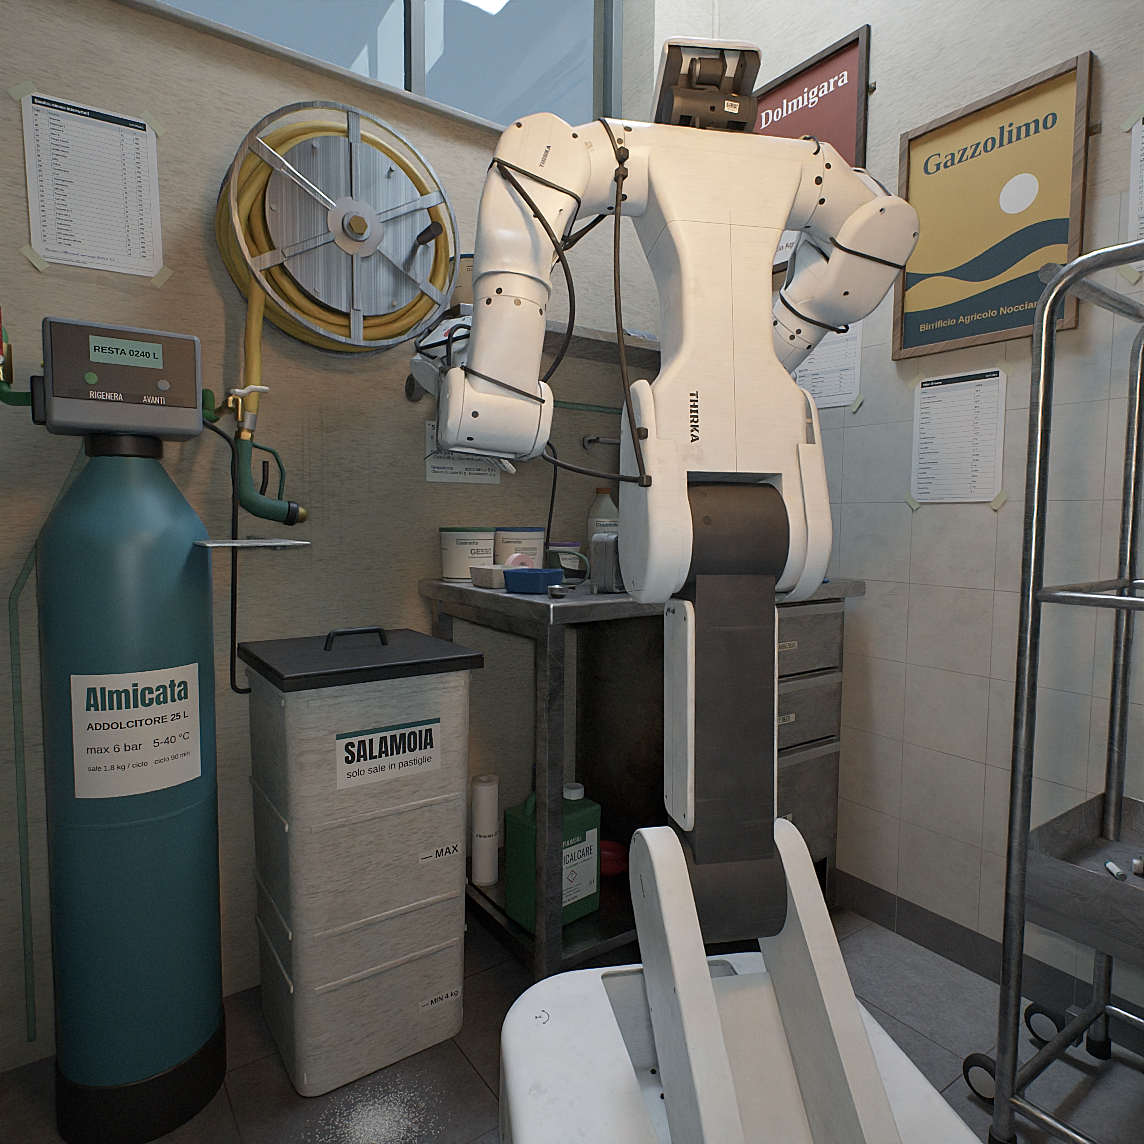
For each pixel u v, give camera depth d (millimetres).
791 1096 811
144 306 1436
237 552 1561
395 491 1757
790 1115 800
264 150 1376
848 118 1894
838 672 1833
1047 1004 1460
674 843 857
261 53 1529
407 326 1577
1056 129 1507
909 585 1807
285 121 1565
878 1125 701
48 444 1362
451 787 1431
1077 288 1168
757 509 833
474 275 828
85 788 1170
